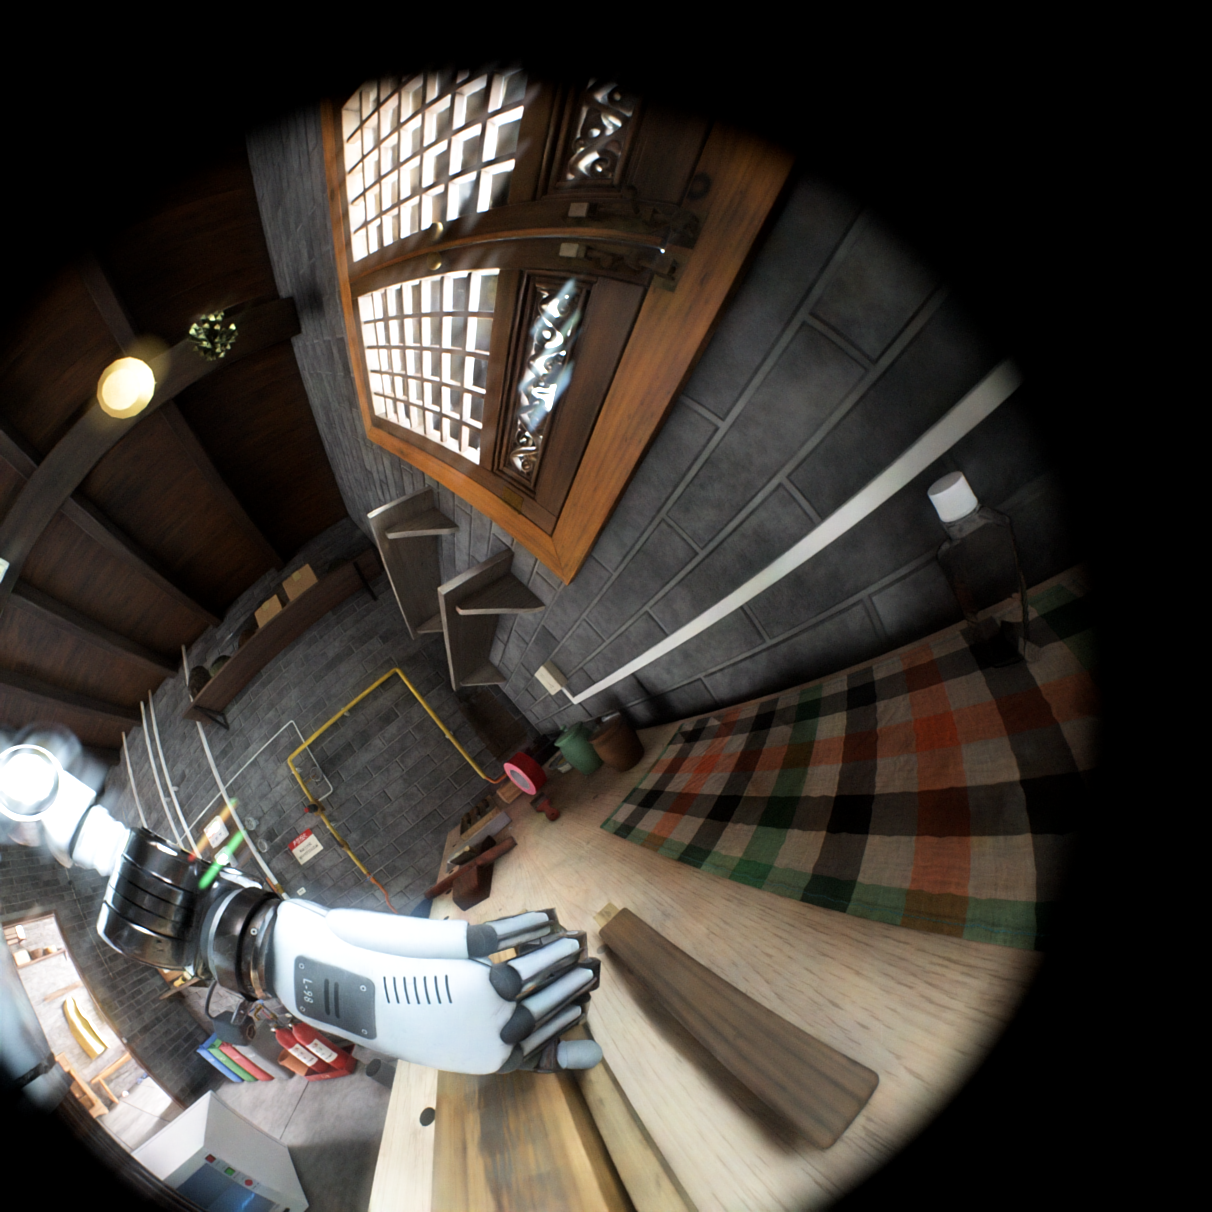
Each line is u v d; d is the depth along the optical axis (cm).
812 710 14.8
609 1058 5.1
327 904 96.0
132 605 61.7
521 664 97.0
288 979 5.0
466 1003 5.5
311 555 147.8
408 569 85.1
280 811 106.1
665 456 19.5
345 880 101.7
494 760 127.0
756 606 22.1
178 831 85.4
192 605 97.5
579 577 46.7
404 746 124.1
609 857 26.9
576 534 37.4
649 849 22.8
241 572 123.8
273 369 40.7
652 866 20.3
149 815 80.5
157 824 81.0
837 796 7.9
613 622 47.3
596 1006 9.7
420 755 123.9
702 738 31.2
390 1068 35.8
